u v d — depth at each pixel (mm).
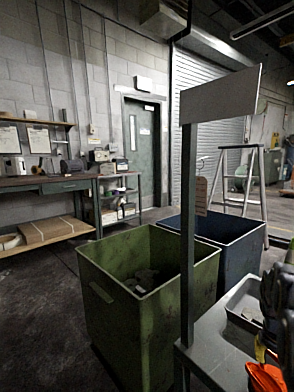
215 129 5122
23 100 2465
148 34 3484
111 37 3072
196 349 665
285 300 200
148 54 3537
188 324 649
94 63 2952
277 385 538
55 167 2785
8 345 1317
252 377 543
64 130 2797
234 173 6135
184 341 672
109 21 3022
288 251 1641
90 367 1157
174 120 4078
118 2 3076
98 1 2891
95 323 1116
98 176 2454
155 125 4031
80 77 2849
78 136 2931
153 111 3985
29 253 2469
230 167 5923
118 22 3080
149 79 3557
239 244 1244
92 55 2921
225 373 601
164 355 897
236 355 649
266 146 7498
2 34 2287
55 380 1109
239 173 5509
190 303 641
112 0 3015
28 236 2153
